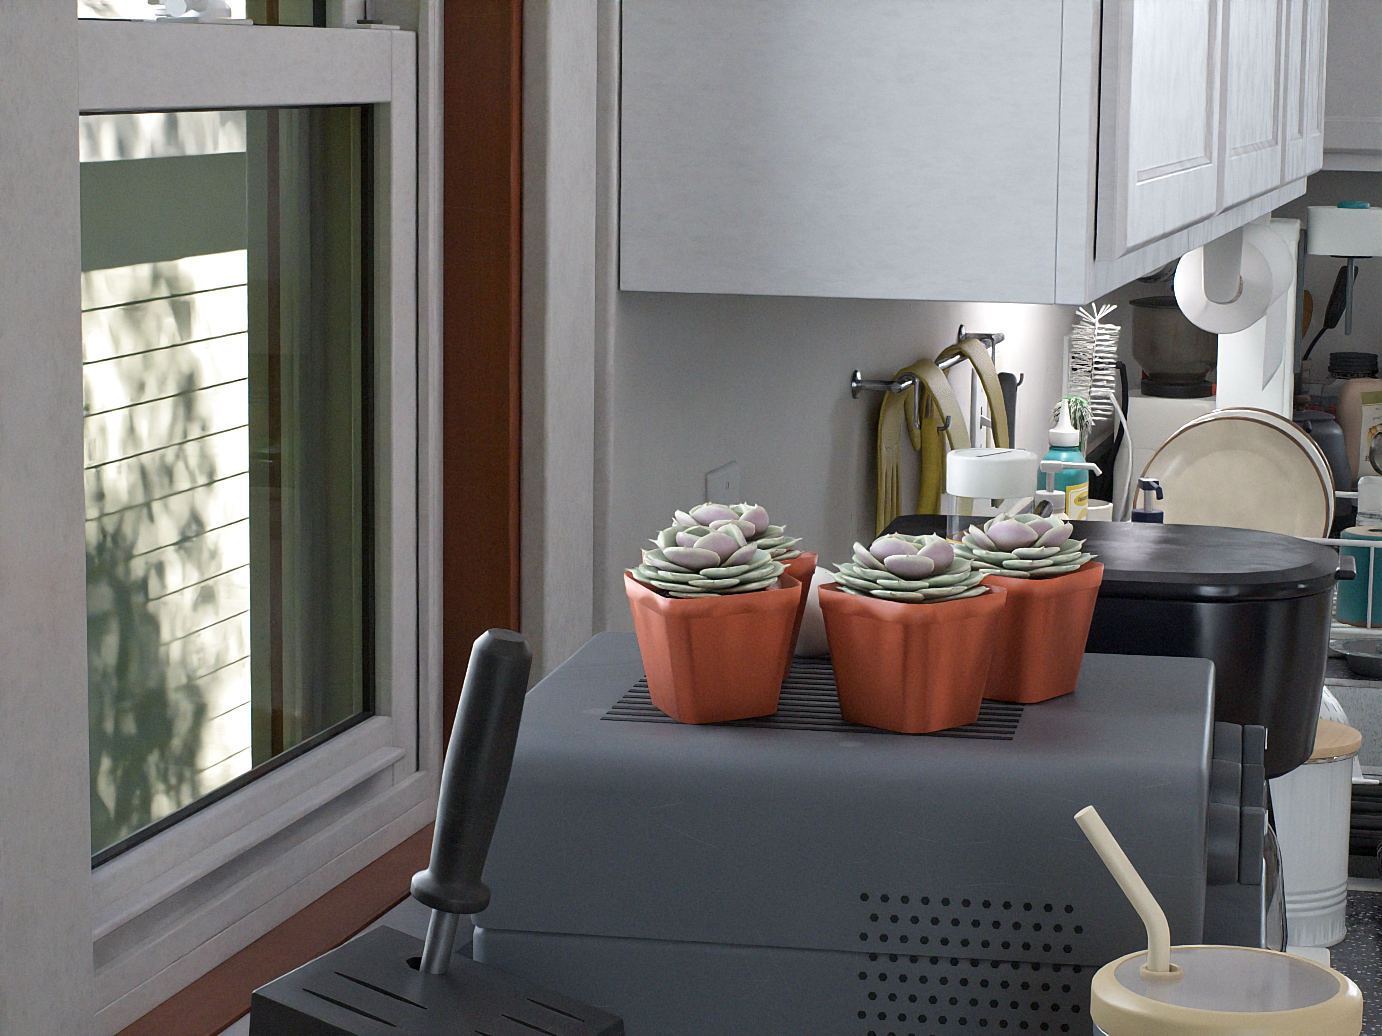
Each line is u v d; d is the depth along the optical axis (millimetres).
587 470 1869
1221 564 1740
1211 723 1467
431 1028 1247
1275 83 2976
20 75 1148
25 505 1169
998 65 1891
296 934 1572
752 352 2326
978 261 1910
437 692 1804
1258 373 3635
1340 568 1763
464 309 1779
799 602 1426
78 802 1225
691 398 2164
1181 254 2399
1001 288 1909
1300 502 3303
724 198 1948
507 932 1401
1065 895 1351
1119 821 1342
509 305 1771
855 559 1432
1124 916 1348
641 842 1382
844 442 2655
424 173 1749
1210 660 1598
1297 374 4303
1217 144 2428
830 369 2588
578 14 1806
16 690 1170
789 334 2439
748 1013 1385
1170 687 1520
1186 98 2251
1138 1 1919
